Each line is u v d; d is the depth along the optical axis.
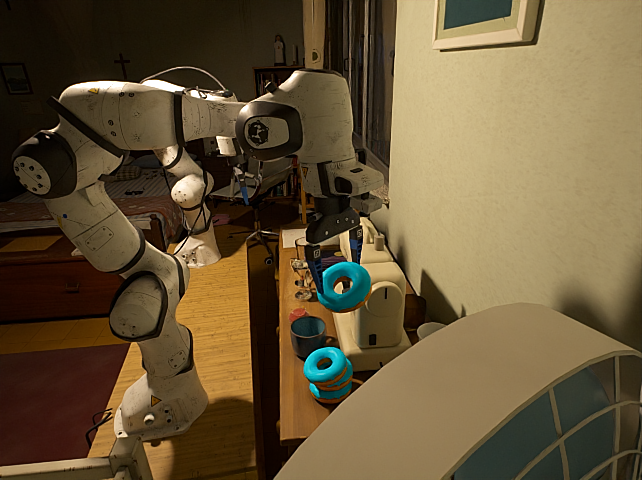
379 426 0.207
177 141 0.676
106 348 2.261
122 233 0.801
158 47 4.055
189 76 4.191
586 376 0.333
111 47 4.016
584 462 0.342
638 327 0.485
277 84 4.284
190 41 4.061
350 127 0.584
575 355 0.228
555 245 0.627
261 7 3.998
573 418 0.329
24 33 3.897
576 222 0.578
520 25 0.644
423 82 1.160
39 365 2.145
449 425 0.195
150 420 0.930
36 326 2.484
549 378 0.209
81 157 0.681
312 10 2.334
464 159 0.926
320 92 0.549
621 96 0.489
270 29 4.085
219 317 1.373
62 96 0.645
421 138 1.206
